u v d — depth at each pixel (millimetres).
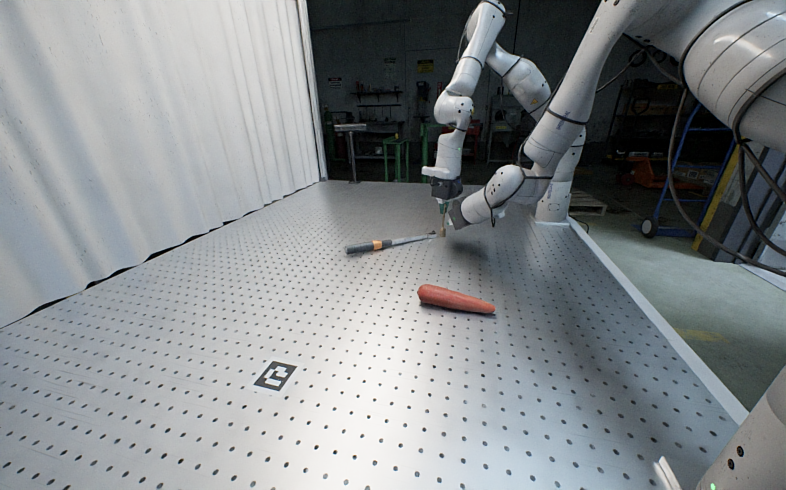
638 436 353
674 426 363
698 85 295
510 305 594
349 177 5285
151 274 741
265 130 1245
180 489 313
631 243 2495
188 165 930
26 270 602
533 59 5755
